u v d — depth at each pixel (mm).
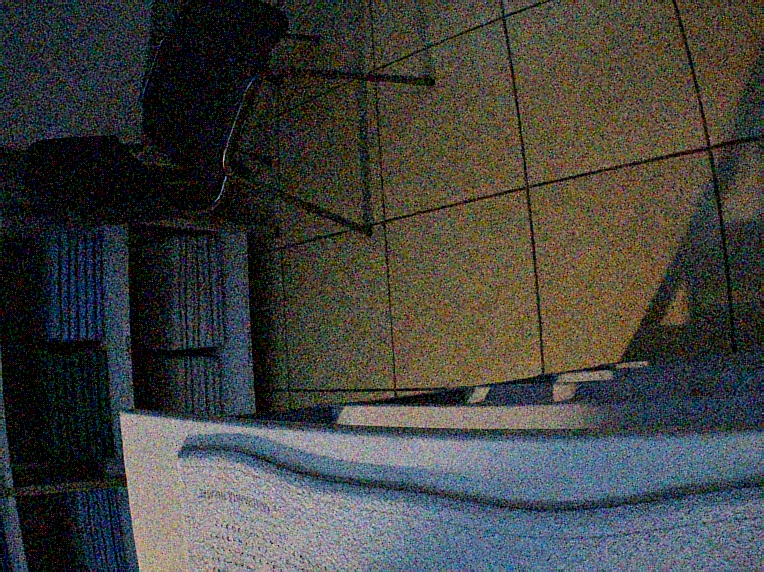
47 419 1507
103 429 1607
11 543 1287
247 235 2089
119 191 1335
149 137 1615
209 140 1381
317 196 1859
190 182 1959
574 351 1303
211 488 407
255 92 1323
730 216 1080
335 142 1817
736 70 1059
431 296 1566
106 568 1542
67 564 1718
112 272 1623
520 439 260
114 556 1565
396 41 1670
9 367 1700
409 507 291
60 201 1213
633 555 215
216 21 1447
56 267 1567
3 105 1557
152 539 483
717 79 1088
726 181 1084
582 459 239
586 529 230
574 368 1301
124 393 1558
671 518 206
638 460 223
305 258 1885
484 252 1466
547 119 1359
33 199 1303
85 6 1763
